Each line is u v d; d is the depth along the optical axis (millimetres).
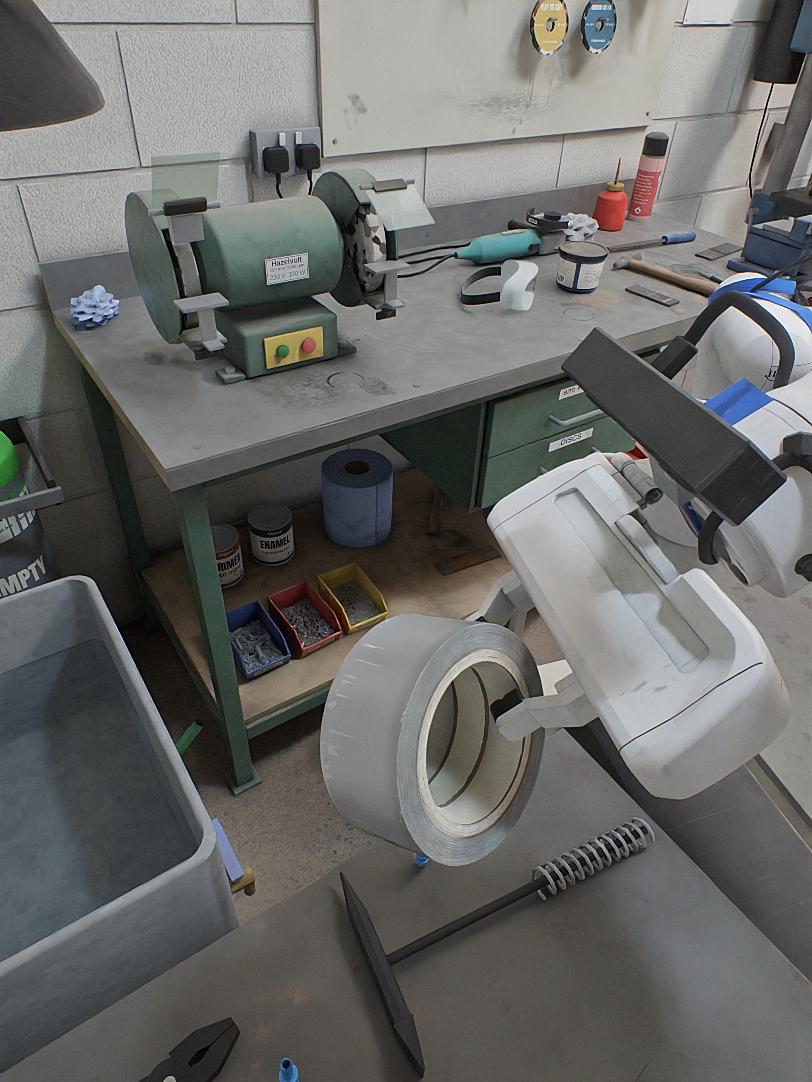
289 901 568
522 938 555
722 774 298
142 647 1929
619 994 529
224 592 1796
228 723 1466
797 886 1186
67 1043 490
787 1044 510
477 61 1638
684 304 1592
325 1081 480
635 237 1955
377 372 1273
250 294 1157
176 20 1287
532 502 419
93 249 1417
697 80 2064
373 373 1270
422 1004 518
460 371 1291
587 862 582
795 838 1251
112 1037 494
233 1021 496
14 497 1393
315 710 1797
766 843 1241
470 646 333
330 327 1260
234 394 1189
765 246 1723
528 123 1807
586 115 1894
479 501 1529
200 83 1363
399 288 1588
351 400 1191
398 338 1387
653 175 1986
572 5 1695
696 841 1238
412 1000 519
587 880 592
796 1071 497
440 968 536
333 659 1645
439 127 1675
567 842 617
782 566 318
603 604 345
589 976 537
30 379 1485
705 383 1059
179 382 1211
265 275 1145
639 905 579
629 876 596
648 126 2056
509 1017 514
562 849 612
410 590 1832
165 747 751
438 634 329
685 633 314
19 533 1429
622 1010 521
